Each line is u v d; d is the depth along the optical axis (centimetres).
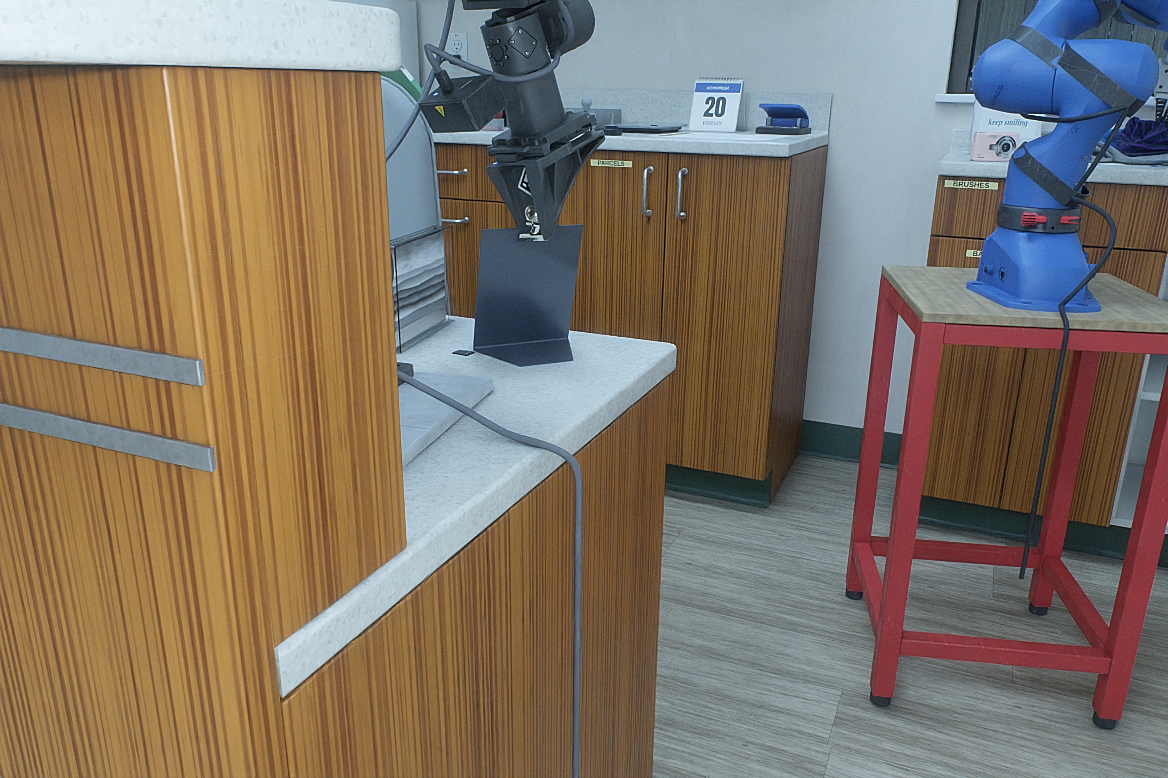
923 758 145.9
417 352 98.0
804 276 234.7
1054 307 136.6
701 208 209.8
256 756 45.9
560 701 83.8
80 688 49.9
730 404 220.7
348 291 47.9
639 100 255.4
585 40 92.7
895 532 147.4
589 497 83.5
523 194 93.5
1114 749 148.4
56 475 45.3
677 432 228.6
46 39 29.7
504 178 91.5
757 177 202.7
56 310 41.8
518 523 70.3
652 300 221.2
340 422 48.8
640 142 209.1
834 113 237.5
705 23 244.1
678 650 173.0
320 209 45.0
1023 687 163.5
